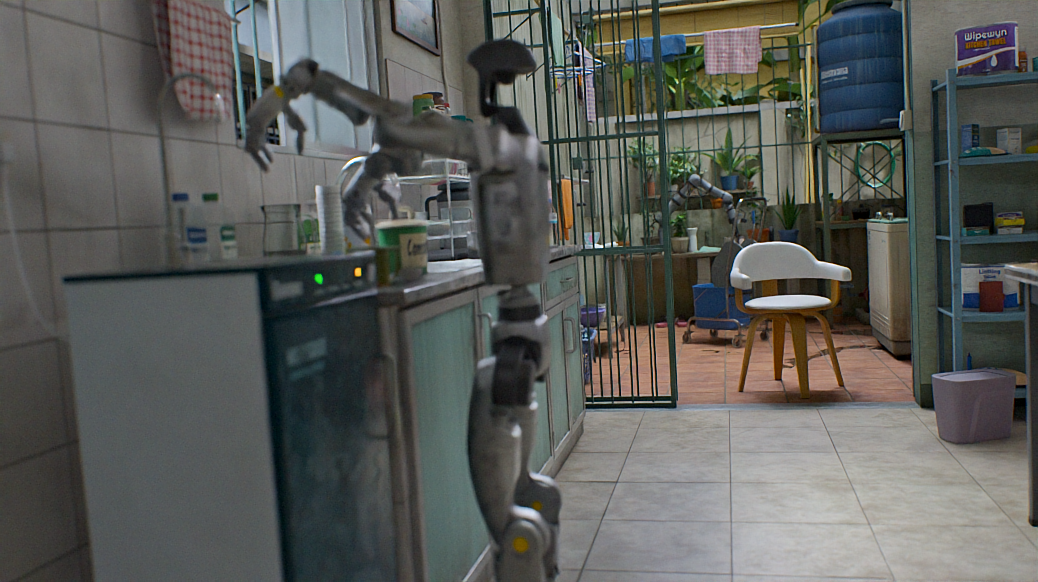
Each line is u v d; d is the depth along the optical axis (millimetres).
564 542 2650
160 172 1974
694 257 7572
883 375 4826
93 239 1756
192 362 1372
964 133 3820
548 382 3171
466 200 3577
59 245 1666
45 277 1628
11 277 1551
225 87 2103
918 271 3994
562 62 5184
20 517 1548
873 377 4789
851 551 2447
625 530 2718
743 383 4624
